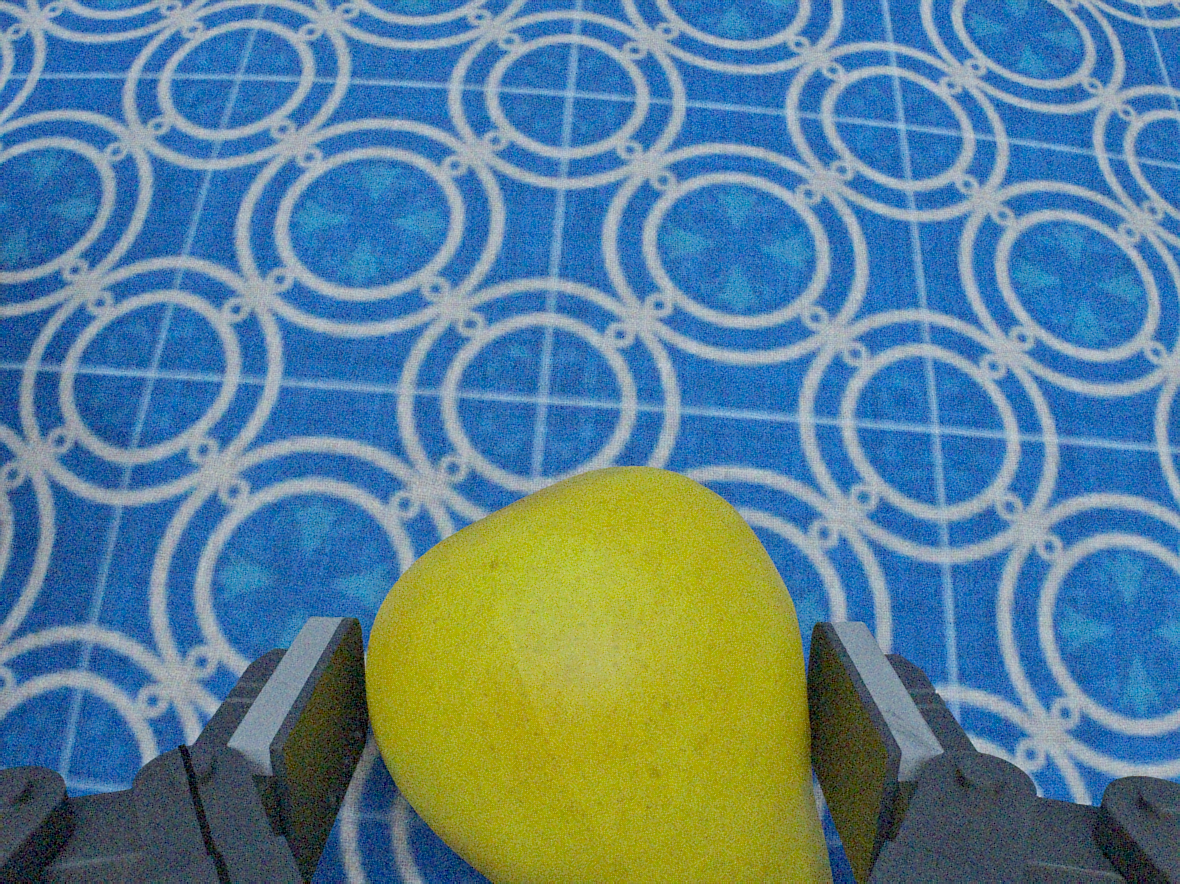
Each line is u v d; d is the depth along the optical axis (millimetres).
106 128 214
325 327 197
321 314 198
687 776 110
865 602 181
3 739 162
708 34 234
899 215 216
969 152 224
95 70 221
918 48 237
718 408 194
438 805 118
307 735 109
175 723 165
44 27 226
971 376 201
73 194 207
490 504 184
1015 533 187
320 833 113
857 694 113
